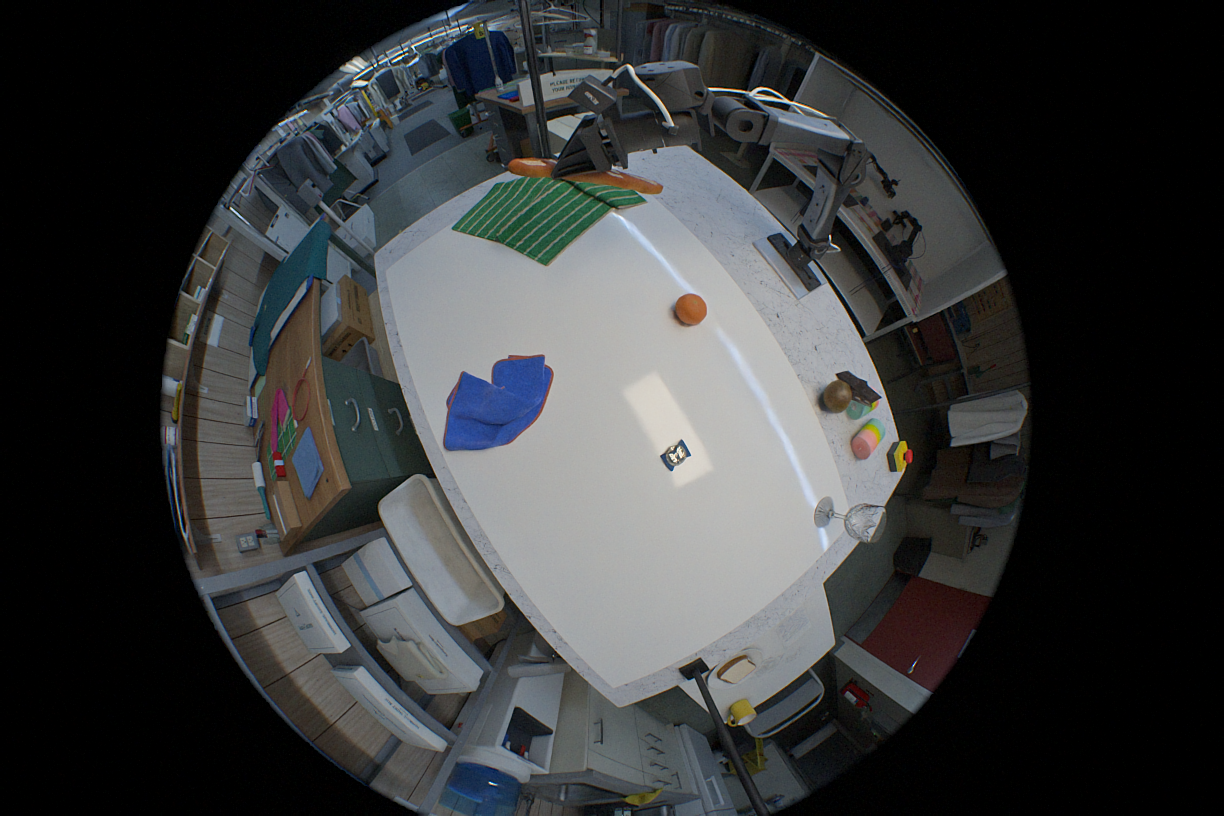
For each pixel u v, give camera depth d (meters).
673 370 0.495
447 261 0.529
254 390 0.479
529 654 0.983
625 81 1.641
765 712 0.537
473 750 0.326
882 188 0.581
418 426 0.488
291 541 0.419
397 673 0.546
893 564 1.189
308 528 0.442
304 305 0.507
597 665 0.428
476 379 0.486
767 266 0.527
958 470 0.531
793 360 0.500
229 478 0.265
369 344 1.212
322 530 0.609
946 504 0.725
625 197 0.533
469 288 0.518
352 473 0.535
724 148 1.672
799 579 0.445
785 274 0.514
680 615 0.442
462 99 1.097
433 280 0.523
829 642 0.518
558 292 0.513
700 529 0.463
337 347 1.019
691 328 0.504
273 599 0.250
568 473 0.476
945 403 0.621
